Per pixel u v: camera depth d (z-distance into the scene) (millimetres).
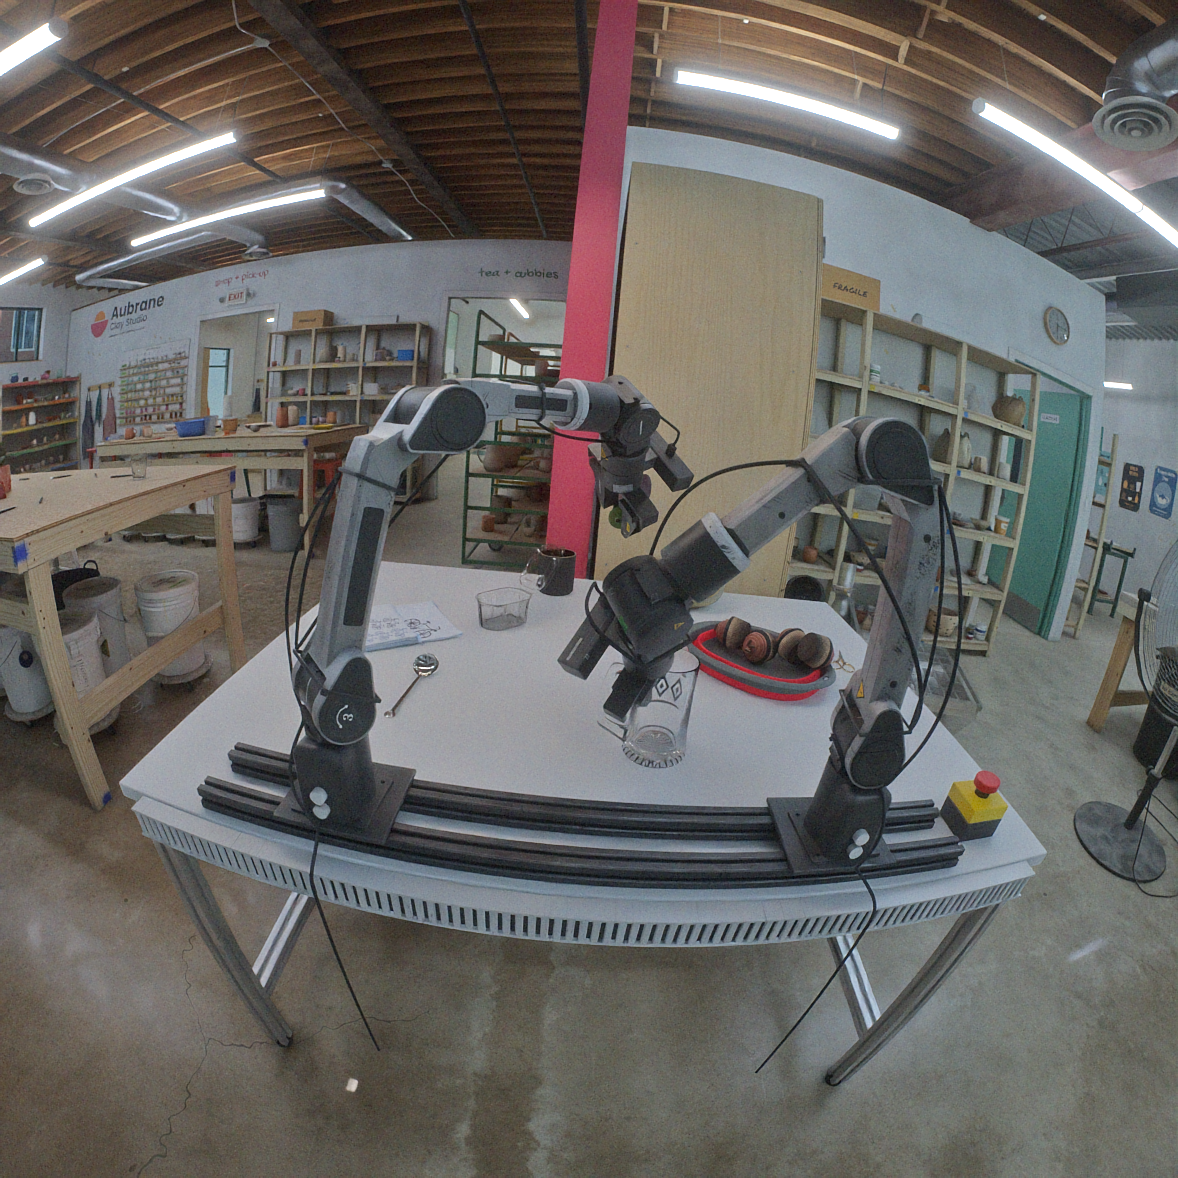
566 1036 938
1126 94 712
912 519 428
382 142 3373
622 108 1205
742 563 471
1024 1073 622
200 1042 688
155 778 545
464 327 11503
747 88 1791
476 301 11307
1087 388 2876
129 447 3556
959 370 2609
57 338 5220
